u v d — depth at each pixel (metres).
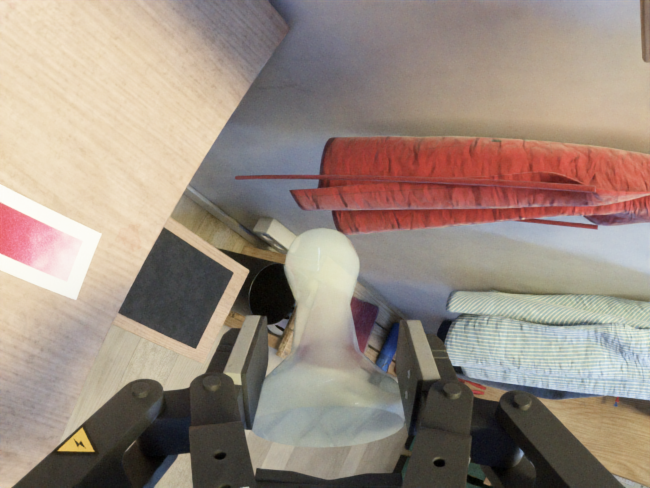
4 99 0.244
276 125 0.699
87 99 0.295
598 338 0.623
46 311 0.287
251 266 1.096
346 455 2.168
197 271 0.847
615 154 0.366
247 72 0.407
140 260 0.347
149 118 0.338
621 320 0.632
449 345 0.837
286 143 0.744
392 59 0.446
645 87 0.306
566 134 0.419
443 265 0.956
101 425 0.084
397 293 1.361
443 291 1.133
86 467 0.071
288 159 0.801
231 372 0.111
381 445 2.435
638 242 0.516
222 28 0.377
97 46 0.292
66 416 0.300
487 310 0.790
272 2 0.435
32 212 0.272
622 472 1.139
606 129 0.379
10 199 0.258
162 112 0.346
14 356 0.266
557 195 0.347
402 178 0.430
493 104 0.438
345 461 2.170
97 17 0.286
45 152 0.275
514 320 0.730
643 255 0.535
